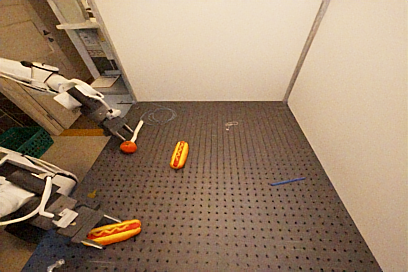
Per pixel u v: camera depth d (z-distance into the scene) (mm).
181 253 487
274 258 471
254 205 584
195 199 607
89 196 625
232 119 942
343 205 572
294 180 640
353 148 538
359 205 513
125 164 735
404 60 400
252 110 1000
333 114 631
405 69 397
